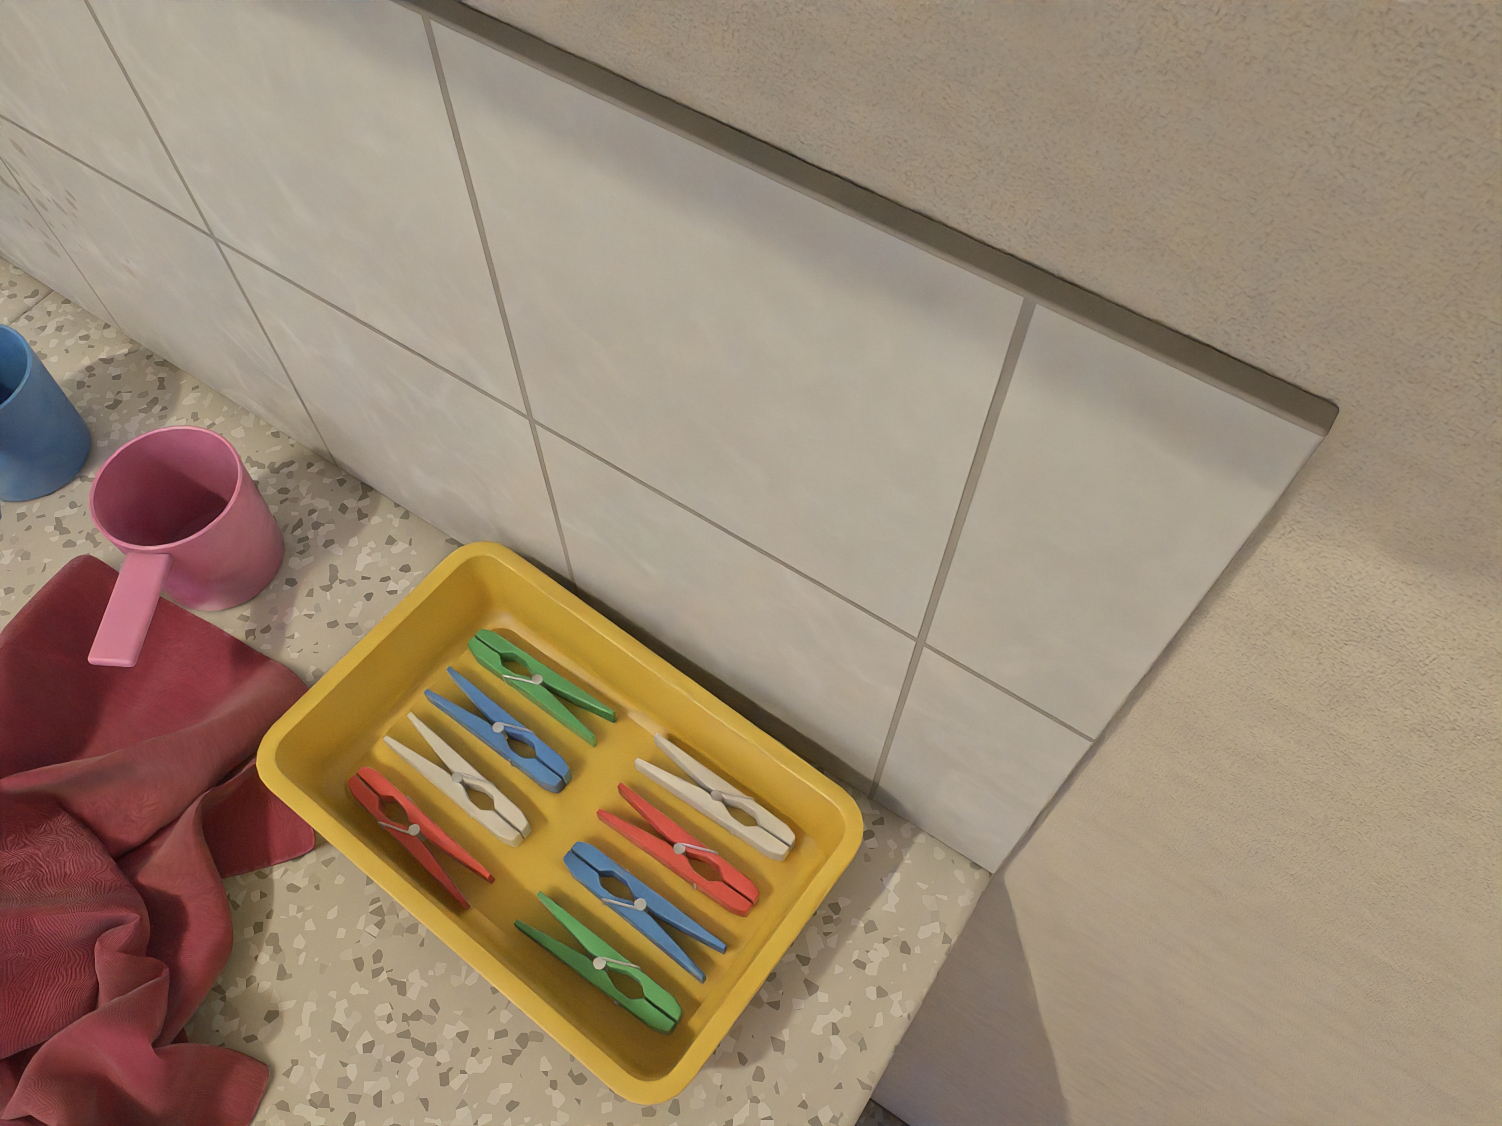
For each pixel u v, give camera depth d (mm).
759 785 464
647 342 305
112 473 484
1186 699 301
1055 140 196
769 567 366
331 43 284
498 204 296
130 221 462
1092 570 268
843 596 351
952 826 446
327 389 479
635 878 445
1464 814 271
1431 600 226
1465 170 161
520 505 452
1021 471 256
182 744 454
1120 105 184
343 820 451
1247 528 228
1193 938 415
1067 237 210
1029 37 184
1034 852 440
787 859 459
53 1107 371
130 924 416
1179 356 207
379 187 325
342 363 446
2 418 498
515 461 420
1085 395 226
